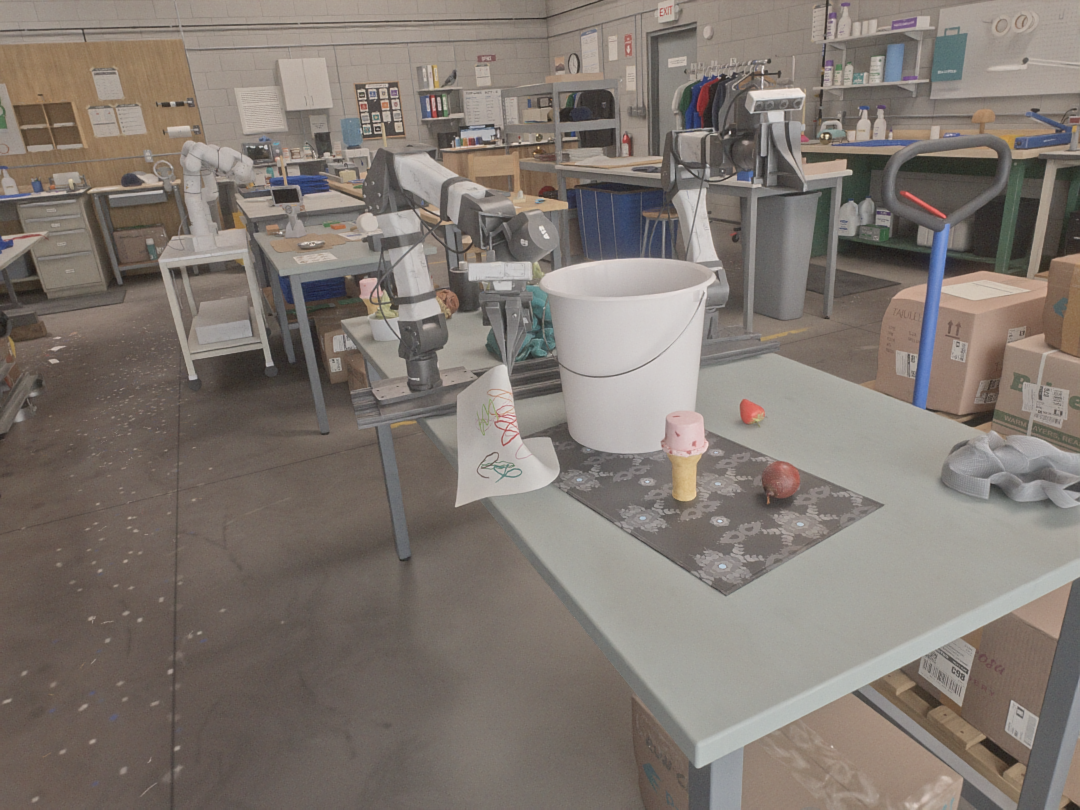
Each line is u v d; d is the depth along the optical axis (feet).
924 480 3.356
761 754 3.966
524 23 34.589
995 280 9.743
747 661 2.361
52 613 7.196
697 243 4.997
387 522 8.408
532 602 6.869
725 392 4.512
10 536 8.675
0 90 21.573
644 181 15.885
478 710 5.669
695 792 2.437
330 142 31.822
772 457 3.652
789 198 13.662
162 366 14.673
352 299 15.866
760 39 22.750
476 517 8.381
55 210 21.197
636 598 2.700
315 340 15.690
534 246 3.501
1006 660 4.362
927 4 17.563
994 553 2.806
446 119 34.398
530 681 5.920
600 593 2.742
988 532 2.938
